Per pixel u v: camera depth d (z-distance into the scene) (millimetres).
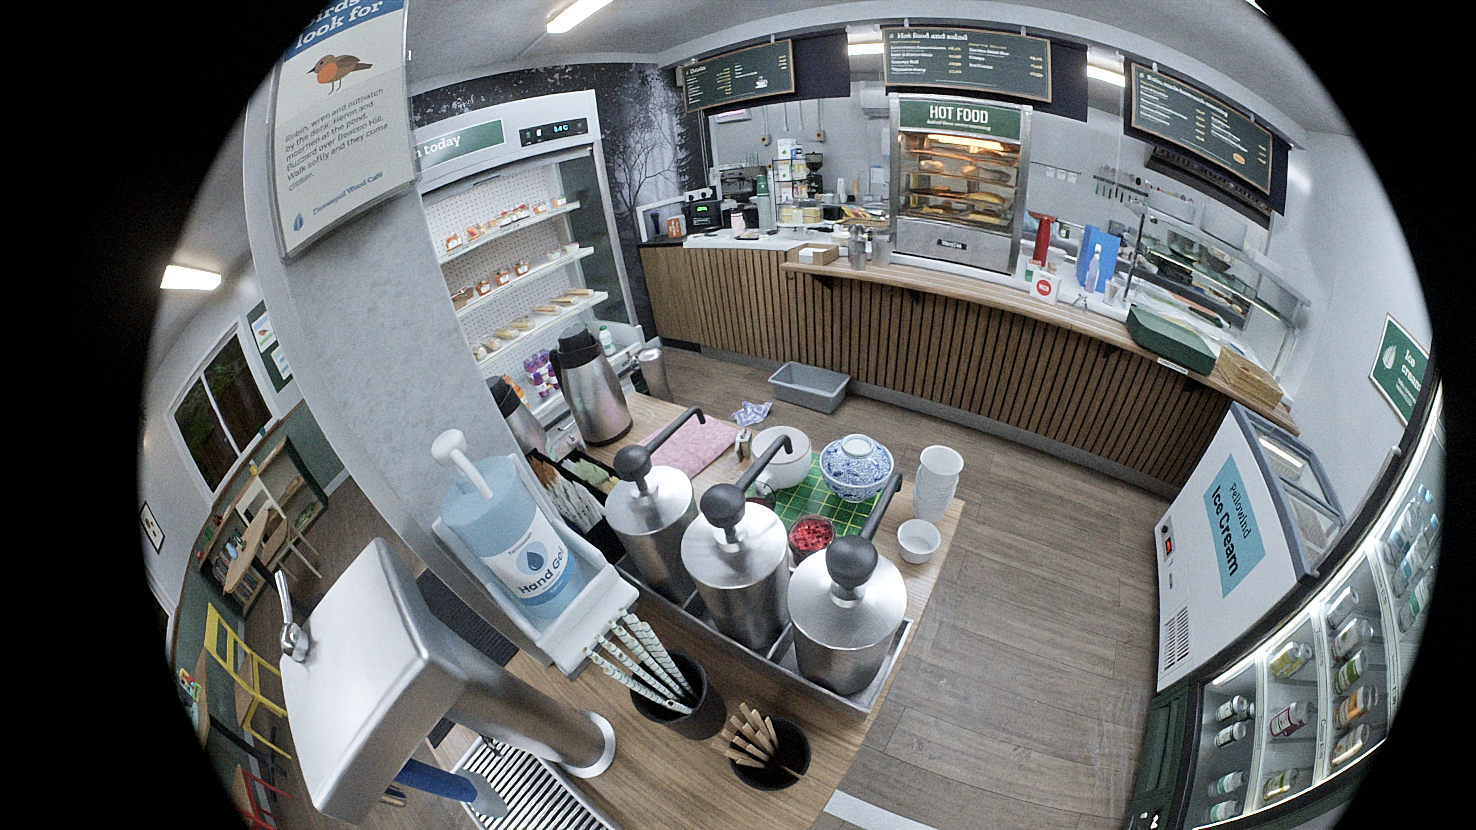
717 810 321
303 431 1708
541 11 697
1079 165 2497
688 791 337
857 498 591
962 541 1626
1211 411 1257
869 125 3323
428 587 518
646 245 2554
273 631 955
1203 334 1260
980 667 1212
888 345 2158
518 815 273
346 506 1961
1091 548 1510
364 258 136
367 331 160
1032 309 1384
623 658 269
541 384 1815
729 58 1717
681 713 366
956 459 552
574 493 471
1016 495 1791
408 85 656
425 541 264
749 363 2792
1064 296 1474
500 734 224
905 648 458
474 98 1057
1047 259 1939
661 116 2191
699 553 382
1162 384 1375
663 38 1528
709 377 2746
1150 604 1241
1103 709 985
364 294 147
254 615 946
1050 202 2932
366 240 132
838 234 2008
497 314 1787
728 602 377
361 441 177
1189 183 1832
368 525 1808
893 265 1791
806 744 314
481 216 1444
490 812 172
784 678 414
